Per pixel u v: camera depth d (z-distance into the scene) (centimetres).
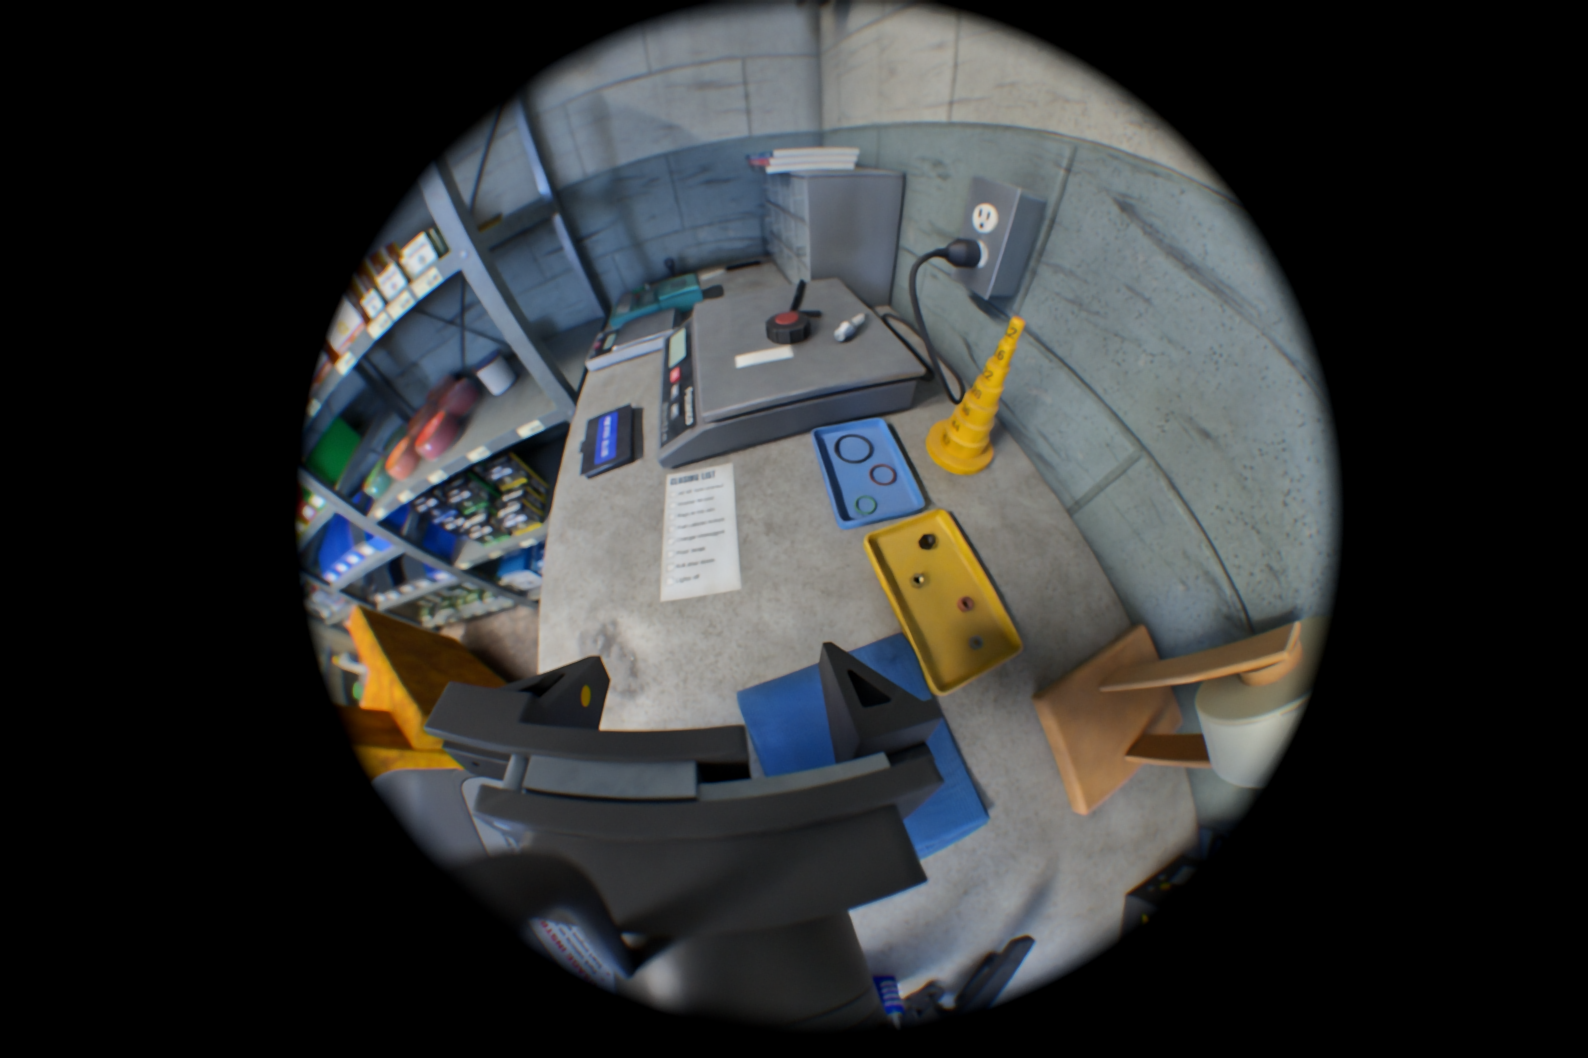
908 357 32.8
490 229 23.6
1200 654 11.9
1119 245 14.6
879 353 33.2
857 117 34.2
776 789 5.6
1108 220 14.2
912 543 28.5
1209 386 12.5
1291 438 7.2
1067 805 16.1
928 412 37.9
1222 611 13.8
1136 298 15.5
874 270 46.8
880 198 36.0
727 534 29.9
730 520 30.7
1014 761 18.8
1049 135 13.4
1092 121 9.3
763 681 23.2
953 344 41.1
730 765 5.9
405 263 17.3
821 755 19.8
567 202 43.0
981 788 18.1
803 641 24.8
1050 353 26.3
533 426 49.3
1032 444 33.0
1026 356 29.5
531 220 33.3
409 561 69.9
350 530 43.5
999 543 28.5
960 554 27.7
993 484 32.1
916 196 33.9
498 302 29.2
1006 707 21.1
